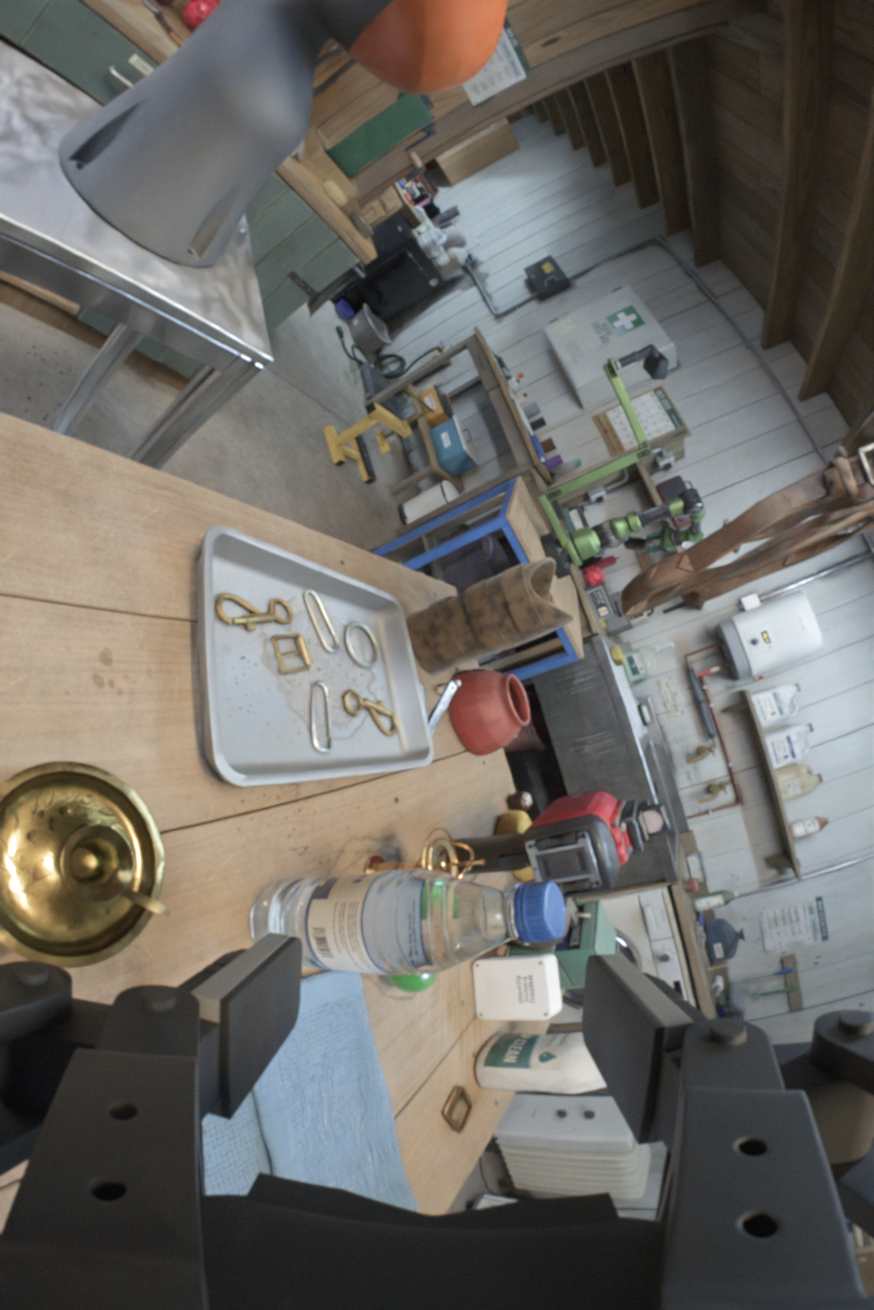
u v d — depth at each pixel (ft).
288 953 0.250
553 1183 3.384
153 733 0.876
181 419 1.697
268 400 6.167
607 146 7.375
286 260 3.433
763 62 2.671
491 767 2.295
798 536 0.676
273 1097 0.668
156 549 1.038
